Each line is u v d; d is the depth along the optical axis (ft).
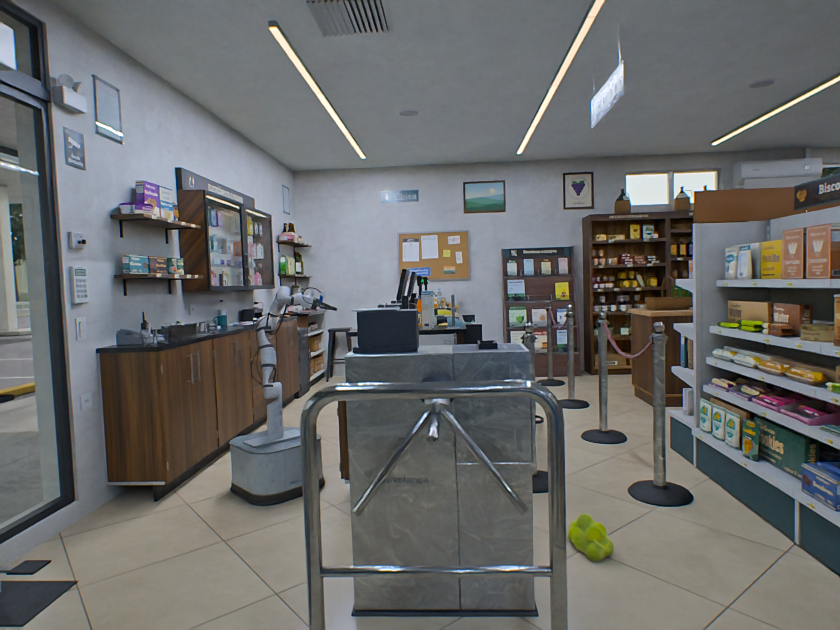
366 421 6.417
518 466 6.352
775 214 10.831
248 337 14.522
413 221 23.340
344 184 23.405
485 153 21.403
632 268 22.869
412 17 10.274
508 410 6.320
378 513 6.474
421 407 6.372
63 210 9.407
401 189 23.288
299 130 17.444
